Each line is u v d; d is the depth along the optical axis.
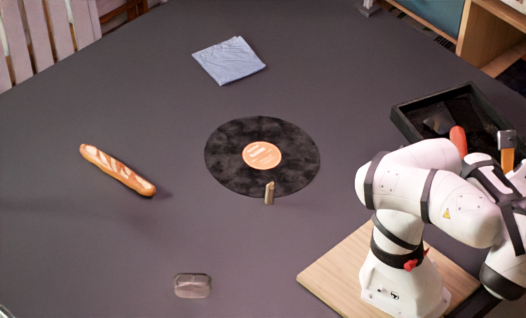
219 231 3.394
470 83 3.796
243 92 3.771
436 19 4.194
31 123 3.622
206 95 3.751
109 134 3.613
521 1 3.945
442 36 4.426
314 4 4.075
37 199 3.427
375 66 3.891
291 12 4.040
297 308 3.236
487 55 4.337
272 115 3.712
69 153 3.552
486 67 4.359
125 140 3.601
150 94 3.737
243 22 3.990
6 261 3.275
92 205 3.426
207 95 3.751
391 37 3.990
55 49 4.188
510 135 3.344
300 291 3.274
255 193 3.494
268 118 3.700
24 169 3.499
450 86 3.852
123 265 3.292
